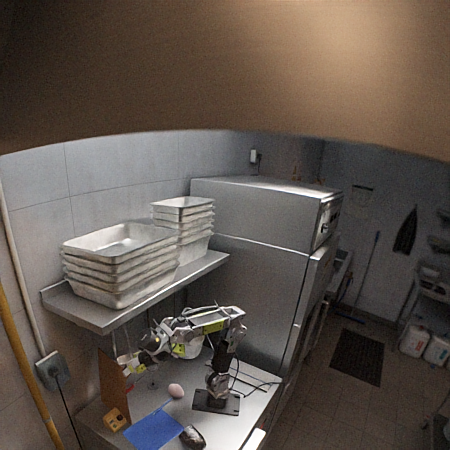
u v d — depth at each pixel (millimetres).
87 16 267
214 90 263
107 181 925
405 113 179
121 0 235
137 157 979
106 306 871
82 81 337
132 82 304
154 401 1319
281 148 2008
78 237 878
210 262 1167
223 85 255
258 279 1322
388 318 3649
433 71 144
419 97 164
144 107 318
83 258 793
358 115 204
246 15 195
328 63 189
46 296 910
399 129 190
